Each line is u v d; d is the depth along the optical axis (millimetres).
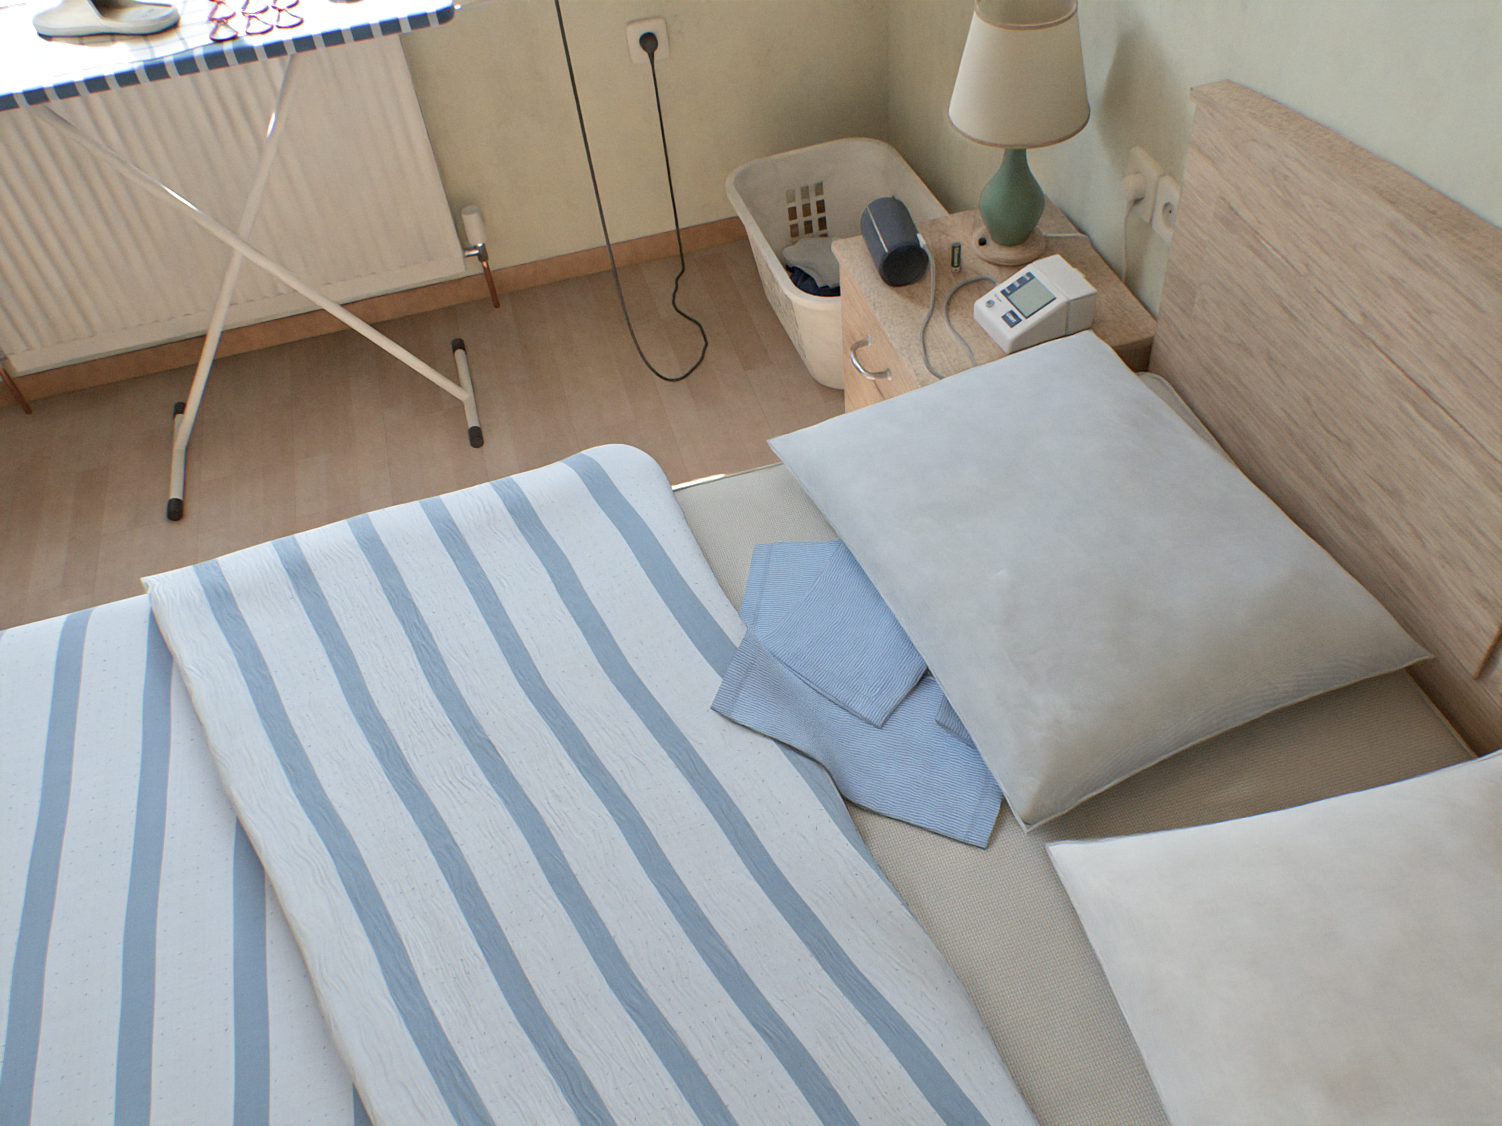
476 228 2777
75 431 2753
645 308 2899
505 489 1666
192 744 1458
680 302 2904
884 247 1979
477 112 2682
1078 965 1214
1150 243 1909
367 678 1463
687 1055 1132
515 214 2869
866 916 1196
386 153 2588
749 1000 1162
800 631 1518
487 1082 1128
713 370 2722
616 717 1396
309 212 2628
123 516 2550
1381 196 1292
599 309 2910
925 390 1661
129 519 2542
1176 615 1343
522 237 2913
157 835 1376
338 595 1557
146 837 1375
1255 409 1632
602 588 1530
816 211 2884
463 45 2578
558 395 2706
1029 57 1766
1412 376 1331
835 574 1571
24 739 1482
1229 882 1140
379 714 1425
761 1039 1137
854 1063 1115
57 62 1962
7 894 1340
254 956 1268
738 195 2691
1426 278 1273
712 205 2991
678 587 1502
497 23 2566
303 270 2719
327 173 2582
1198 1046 1051
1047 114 1813
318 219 2649
